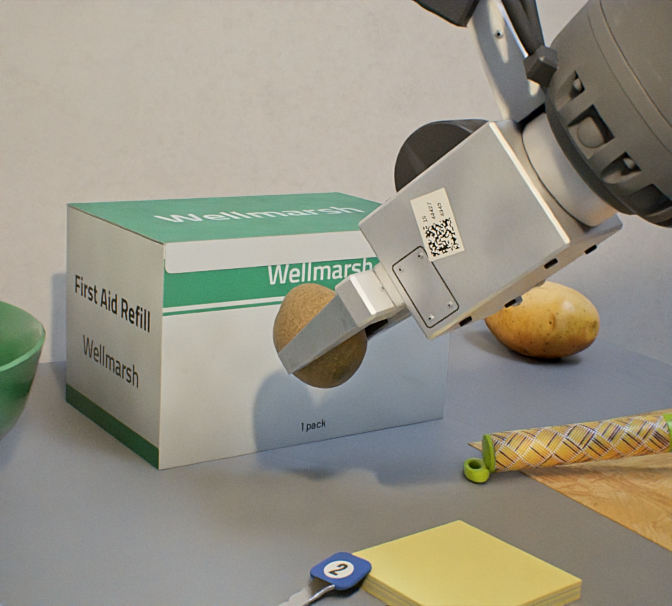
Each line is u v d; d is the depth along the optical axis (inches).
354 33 35.62
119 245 26.08
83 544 21.78
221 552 21.78
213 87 33.62
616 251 43.48
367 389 28.24
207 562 21.36
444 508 24.35
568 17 39.78
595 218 19.53
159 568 21.02
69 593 19.95
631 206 18.41
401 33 36.49
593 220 19.57
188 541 22.16
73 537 22.04
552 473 26.53
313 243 26.39
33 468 25.18
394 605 20.06
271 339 26.35
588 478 26.36
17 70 30.65
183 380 25.29
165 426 25.30
